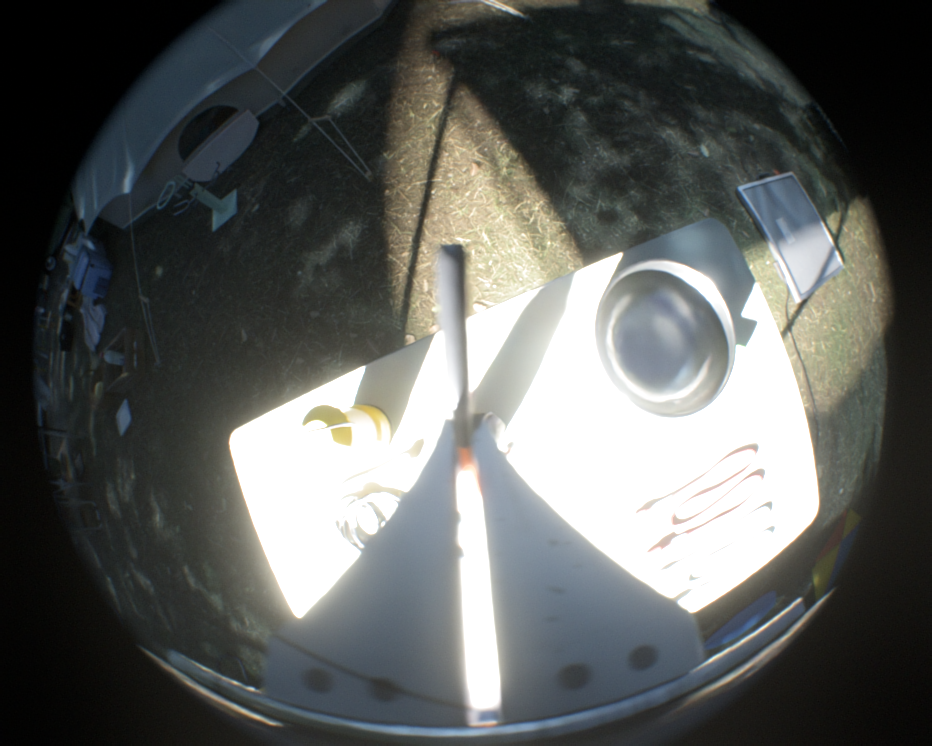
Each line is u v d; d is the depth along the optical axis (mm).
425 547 60
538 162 1321
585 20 1437
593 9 1451
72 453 1892
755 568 394
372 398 553
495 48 1482
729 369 387
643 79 1304
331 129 1563
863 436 849
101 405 1545
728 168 1169
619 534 459
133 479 1538
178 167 1552
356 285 1377
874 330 885
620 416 485
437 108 1458
